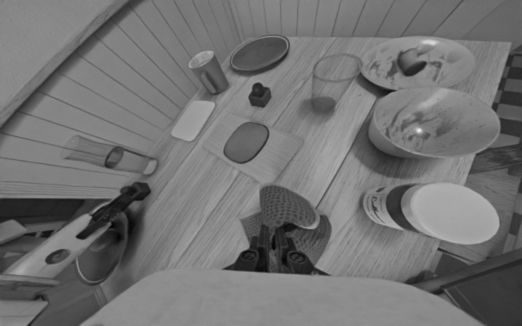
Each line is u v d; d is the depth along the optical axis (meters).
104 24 0.413
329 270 0.181
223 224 0.248
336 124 0.249
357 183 0.207
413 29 0.467
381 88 0.247
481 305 0.105
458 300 0.110
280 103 0.304
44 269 0.141
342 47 0.310
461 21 0.397
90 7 0.392
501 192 0.339
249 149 0.267
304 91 0.296
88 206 1.583
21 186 0.455
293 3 0.569
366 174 0.208
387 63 0.253
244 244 0.226
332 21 0.564
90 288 0.821
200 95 0.404
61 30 0.374
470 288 0.111
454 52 0.214
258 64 0.363
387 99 0.181
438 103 0.170
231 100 0.357
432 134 0.185
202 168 0.305
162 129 0.788
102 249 0.268
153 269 0.258
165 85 0.672
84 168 0.571
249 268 0.056
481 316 0.103
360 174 0.210
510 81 0.758
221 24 0.721
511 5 0.619
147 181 0.346
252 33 0.793
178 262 0.248
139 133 0.693
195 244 0.251
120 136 0.627
